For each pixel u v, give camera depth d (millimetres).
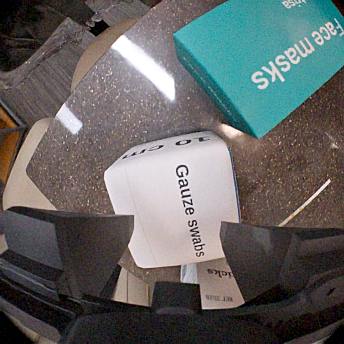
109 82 229
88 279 69
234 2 125
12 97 936
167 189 146
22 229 52
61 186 267
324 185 252
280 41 132
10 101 943
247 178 254
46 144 251
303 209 263
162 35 213
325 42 126
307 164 246
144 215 152
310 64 134
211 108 234
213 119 237
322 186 253
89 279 70
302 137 237
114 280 405
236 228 101
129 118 240
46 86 923
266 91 144
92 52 408
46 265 53
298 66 136
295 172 250
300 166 247
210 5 199
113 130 244
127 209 153
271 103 146
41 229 51
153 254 162
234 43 135
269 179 253
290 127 235
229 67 141
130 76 227
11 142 946
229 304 159
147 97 233
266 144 242
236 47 136
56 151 254
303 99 143
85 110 239
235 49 137
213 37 135
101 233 82
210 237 155
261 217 268
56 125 244
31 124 980
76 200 271
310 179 251
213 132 219
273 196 259
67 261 56
